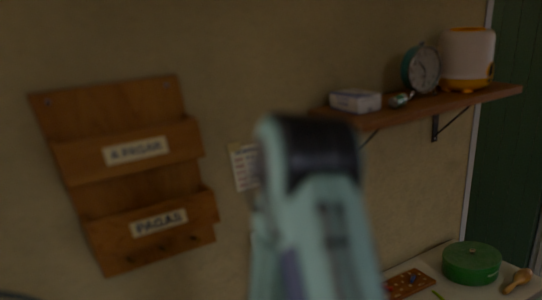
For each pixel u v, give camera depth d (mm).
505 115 2237
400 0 1098
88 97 776
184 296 1079
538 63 2017
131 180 879
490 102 2269
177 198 953
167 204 890
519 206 2387
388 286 1383
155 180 908
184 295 1078
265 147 420
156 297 1034
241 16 885
